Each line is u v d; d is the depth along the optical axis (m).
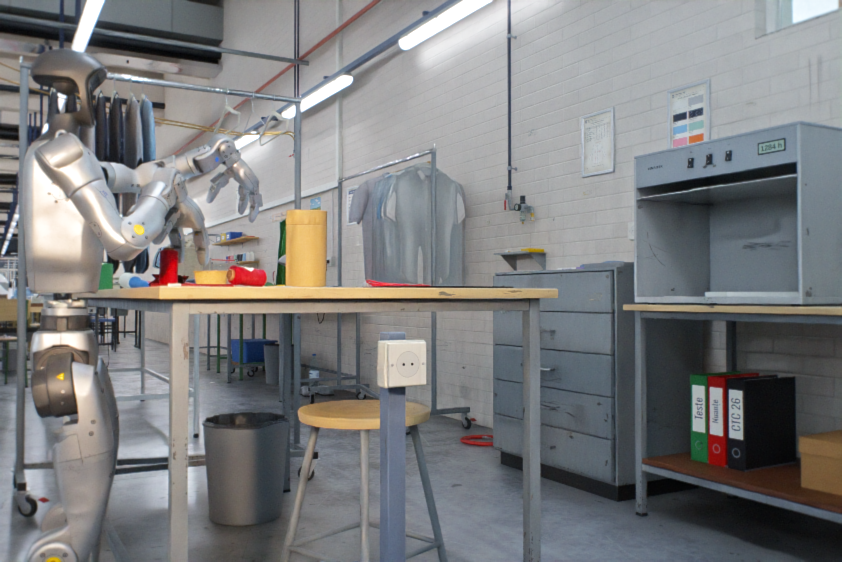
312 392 5.932
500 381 3.789
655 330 3.228
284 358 3.299
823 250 2.415
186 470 1.422
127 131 3.369
